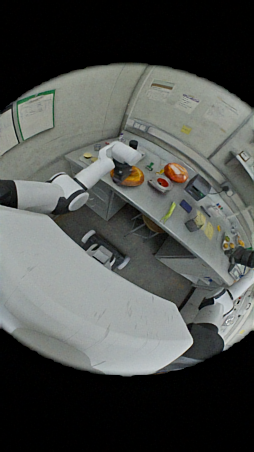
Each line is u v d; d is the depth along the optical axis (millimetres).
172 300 1193
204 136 462
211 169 628
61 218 1278
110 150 327
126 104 483
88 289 50
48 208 209
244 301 360
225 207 773
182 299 1225
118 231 1421
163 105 387
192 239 593
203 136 467
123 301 56
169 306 70
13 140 179
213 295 193
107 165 311
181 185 761
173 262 1007
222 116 201
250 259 210
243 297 411
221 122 257
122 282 74
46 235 63
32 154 396
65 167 775
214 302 163
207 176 729
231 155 425
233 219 774
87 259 73
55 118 284
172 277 1348
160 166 788
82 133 576
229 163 460
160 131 621
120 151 316
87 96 233
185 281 1364
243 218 688
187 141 592
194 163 721
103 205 948
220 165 564
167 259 1042
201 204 750
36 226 61
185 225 617
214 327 60
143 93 318
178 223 607
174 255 920
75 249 74
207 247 607
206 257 575
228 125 236
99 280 62
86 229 1320
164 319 51
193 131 482
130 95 369
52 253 55
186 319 772
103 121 582
